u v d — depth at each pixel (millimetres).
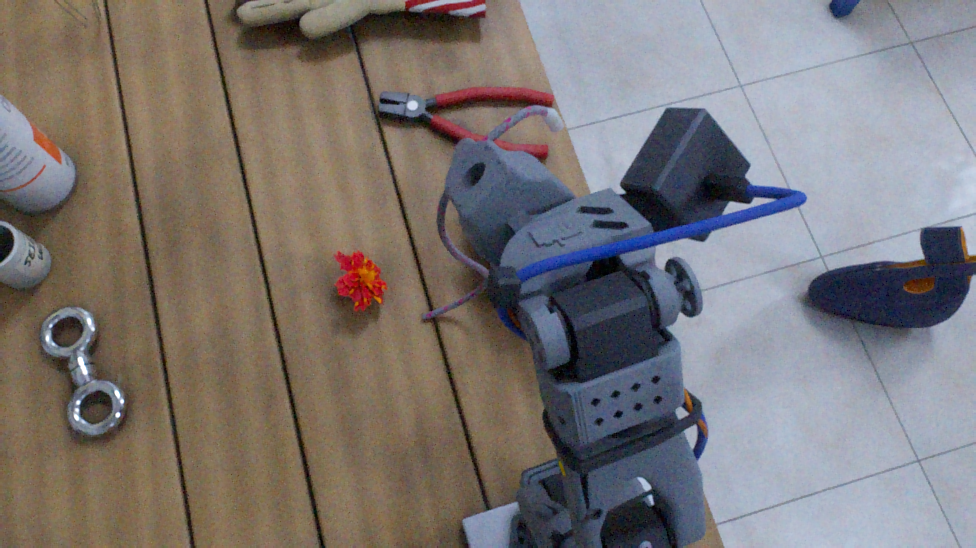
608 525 338
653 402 275
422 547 571
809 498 1408
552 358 256
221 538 569
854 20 1770
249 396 605
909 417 1463
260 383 609
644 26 1752
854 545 1382
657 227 312
